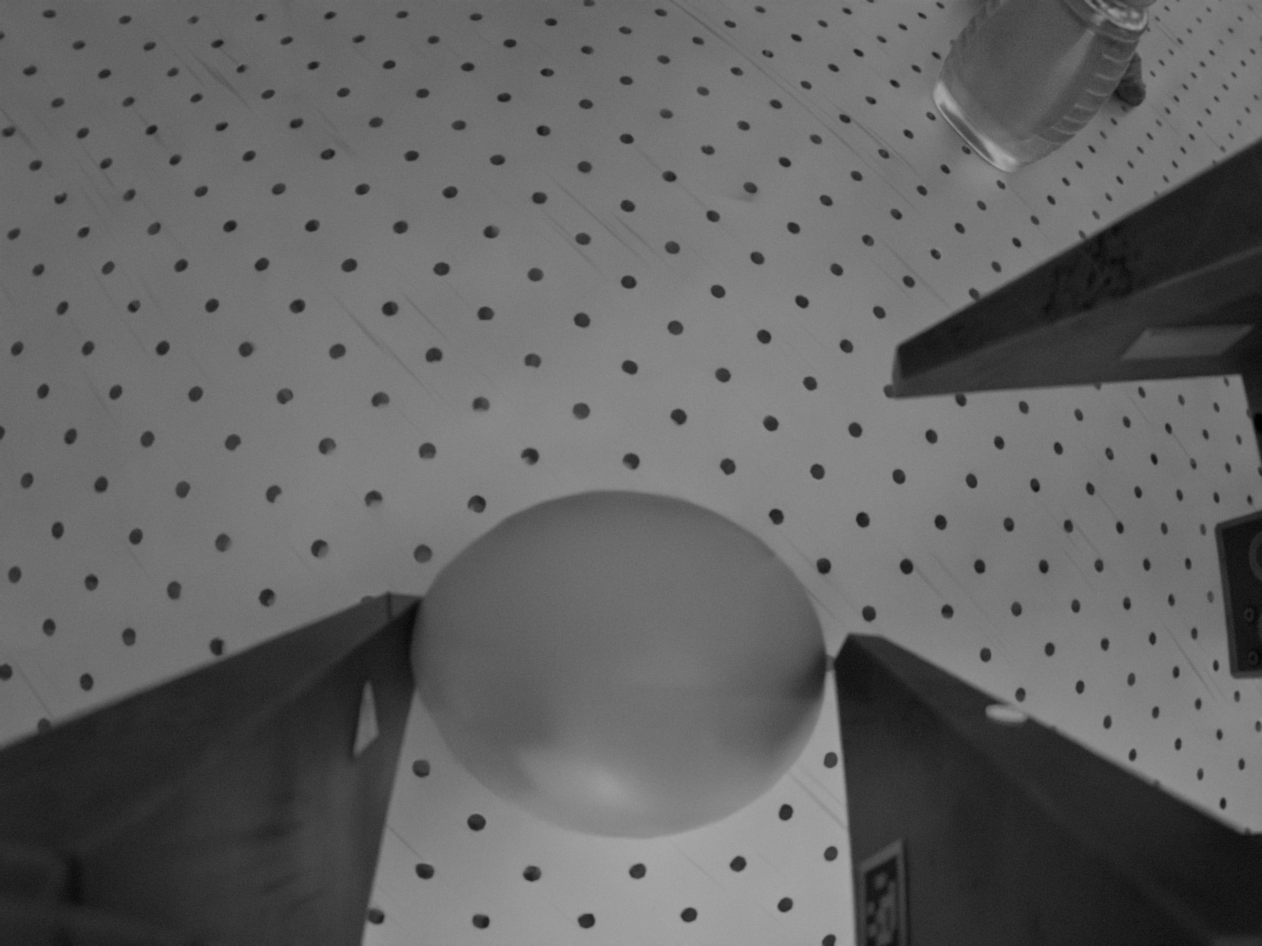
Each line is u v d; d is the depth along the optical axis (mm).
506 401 276
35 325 244
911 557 293
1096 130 392
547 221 296
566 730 108
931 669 110
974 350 115
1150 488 329
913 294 323
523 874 241
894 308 319
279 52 294
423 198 289
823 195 327
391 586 252
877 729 110
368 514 257
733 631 116
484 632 112
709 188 315
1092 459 324
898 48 367
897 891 90
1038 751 74
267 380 260
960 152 354
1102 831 53
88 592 228
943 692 97
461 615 114
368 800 101
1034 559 304
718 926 245
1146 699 302
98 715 57
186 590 237
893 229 330
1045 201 361
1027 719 86
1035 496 312
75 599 226
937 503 301
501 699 110
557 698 108
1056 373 124
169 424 248
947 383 128
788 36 351
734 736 114
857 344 310
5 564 222
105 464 240
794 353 303
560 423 278
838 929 252
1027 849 62
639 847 247
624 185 307
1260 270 82
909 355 126
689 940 242
